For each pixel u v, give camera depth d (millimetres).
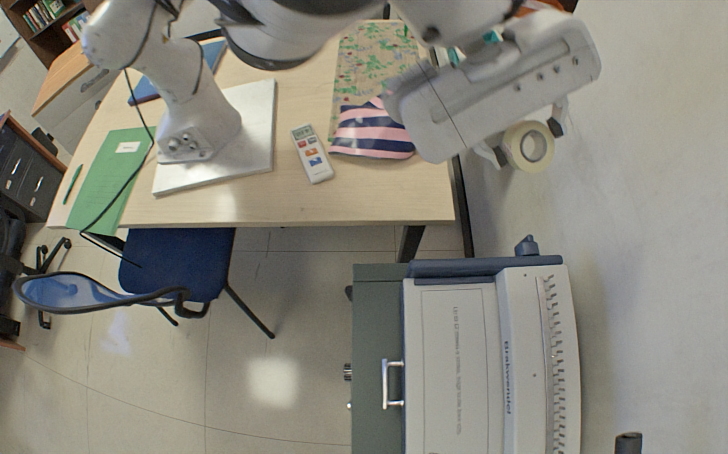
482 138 265
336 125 631
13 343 974
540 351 376
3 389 881
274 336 1150
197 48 432
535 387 355
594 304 446
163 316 1184
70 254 1310
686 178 244
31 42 1179
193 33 1966
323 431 1007
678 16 187
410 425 384
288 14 130
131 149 634
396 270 546
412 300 461
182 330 1162
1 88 1030
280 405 1047
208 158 582
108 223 550
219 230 853
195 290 781
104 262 1290
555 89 224
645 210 327
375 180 575
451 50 766
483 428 376
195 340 1146
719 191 191
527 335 386
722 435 124
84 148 663
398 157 571
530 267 427
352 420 443
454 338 435
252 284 1249
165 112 520
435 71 237
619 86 348
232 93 672
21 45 1094
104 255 1307
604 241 428
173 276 793
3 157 951
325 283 1248
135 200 575
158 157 590
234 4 135
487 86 233
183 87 447
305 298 1224
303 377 1095
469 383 406
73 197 591
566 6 1629
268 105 645
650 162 309
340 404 1052
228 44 216
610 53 349
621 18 296
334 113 646
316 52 226
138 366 1082
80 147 668
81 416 934
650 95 286
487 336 434
